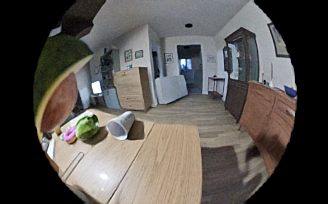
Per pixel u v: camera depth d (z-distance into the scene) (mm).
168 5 687
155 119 1555
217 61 2257
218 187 204
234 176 220
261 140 233
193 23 1321
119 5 420
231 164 383
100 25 725
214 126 1103
